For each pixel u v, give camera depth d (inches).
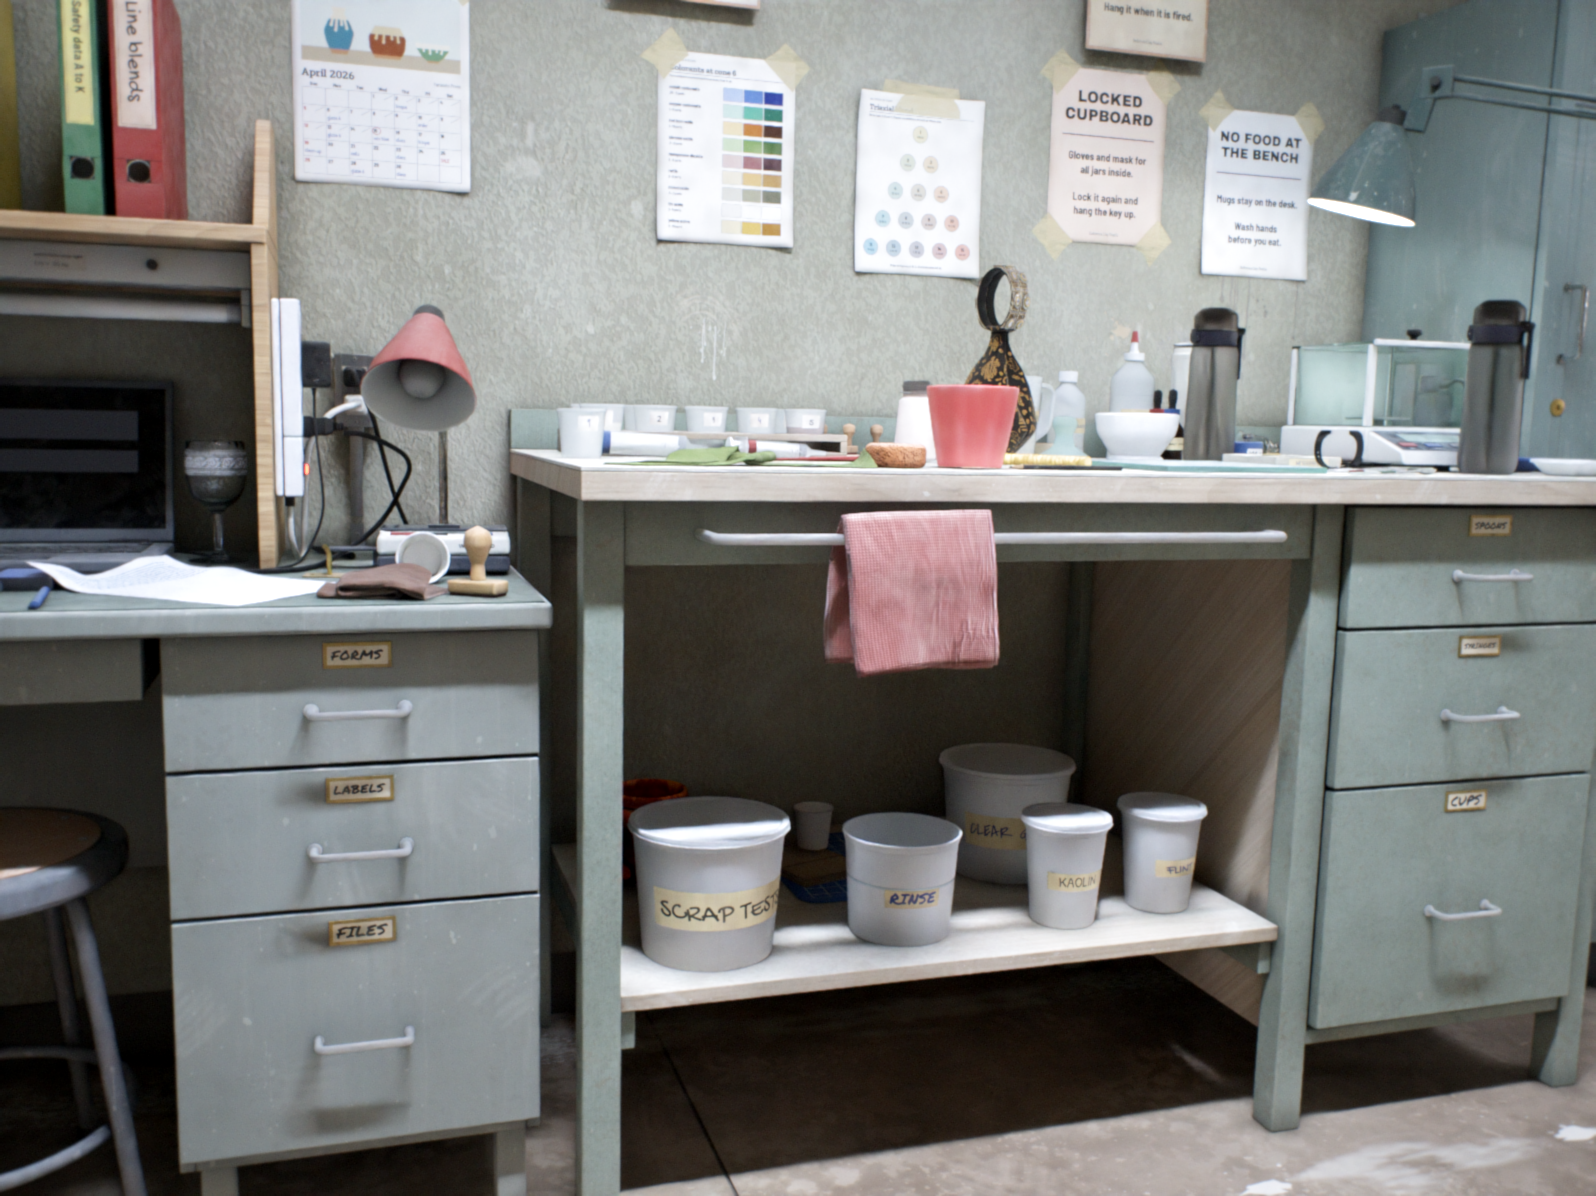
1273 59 93.85
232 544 77.75
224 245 66.90
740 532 60.97
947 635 60.20
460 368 68.36
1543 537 73.82
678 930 65.17
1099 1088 78.87
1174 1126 74.77
